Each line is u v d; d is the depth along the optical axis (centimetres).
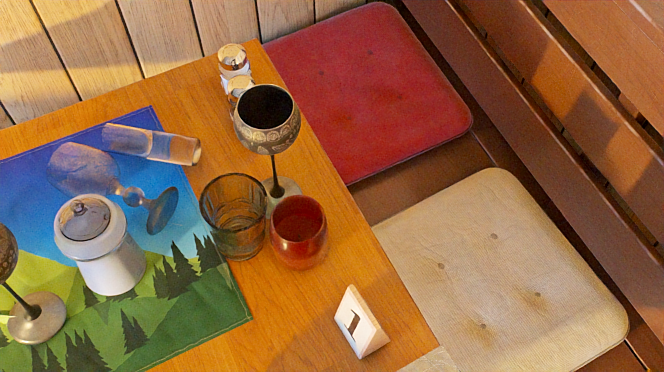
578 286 120.5
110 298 91.3
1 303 90.9
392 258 122.5
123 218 83.7
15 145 102.5
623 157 107.4
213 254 94.3
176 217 96.8
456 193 128.7
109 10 128.9
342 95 139.8
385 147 133.7
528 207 127.6
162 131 103.8
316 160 101.7
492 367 113.4
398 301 91.4
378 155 133.0
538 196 133.6
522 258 122.7
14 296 83.5
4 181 99.5
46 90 136.8
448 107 138.2
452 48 137.0
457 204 127.7
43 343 88.4
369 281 92.7
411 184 134.7
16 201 98.0
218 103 106.4
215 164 101.2
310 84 141.2
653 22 92.1
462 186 129.6
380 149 133.5
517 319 117.6
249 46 111.9
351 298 84.4
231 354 87.9
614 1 96.7
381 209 132.0
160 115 105.3
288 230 92.4
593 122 110.5
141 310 90.5
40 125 104.2
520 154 128.6
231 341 88.7
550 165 122.3
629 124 104.8
